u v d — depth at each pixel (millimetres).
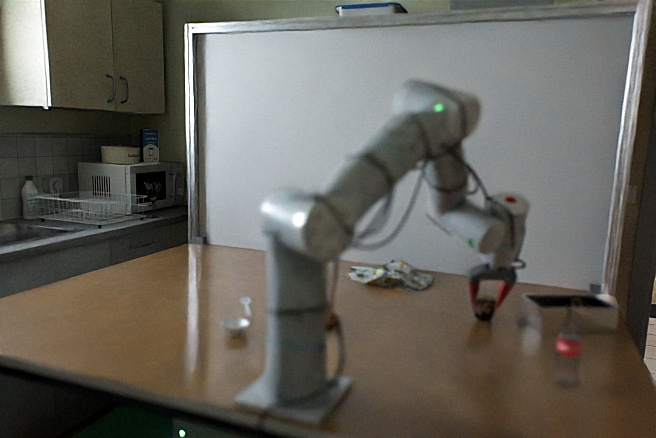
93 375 1206
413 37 2106
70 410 2465
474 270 1547
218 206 2552
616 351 1438
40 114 2772
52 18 2421
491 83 2025
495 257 1460
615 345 1480
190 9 3102
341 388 1143
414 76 2126
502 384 1222
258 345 1395
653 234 2410
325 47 2243
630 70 1822
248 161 2457
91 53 2639
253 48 2365
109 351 1334
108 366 1252
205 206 2579
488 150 2063
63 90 2505
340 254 988
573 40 1906
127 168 2808
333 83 2253
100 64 2697
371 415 1068
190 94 2473
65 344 1370
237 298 1776
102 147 2919
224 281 1969
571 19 1899
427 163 1242
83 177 2923
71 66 2536
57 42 2455
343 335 1481
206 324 1533
